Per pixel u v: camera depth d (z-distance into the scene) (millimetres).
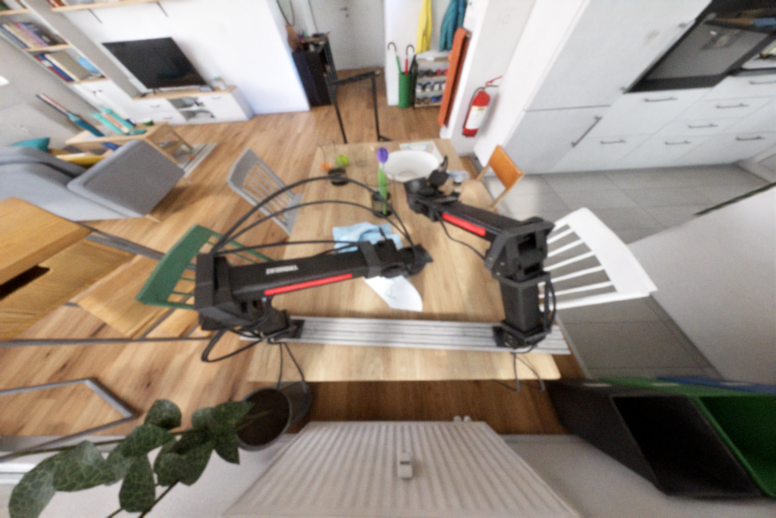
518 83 1462
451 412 1018
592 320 1231
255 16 2456
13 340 616
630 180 1945
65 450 382
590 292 1332
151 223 1996
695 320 1113
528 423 976
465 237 795
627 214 1701
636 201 1781
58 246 605
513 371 528
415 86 2922
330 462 627
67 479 351
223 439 639
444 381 1095
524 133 1572
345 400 1072
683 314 1158
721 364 1034
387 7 2387
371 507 460
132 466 461
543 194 1904
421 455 654
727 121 1539
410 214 887
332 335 581
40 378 1225
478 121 1836
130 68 2782
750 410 740
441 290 671
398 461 590
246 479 707
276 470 598
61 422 1090
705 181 1876
